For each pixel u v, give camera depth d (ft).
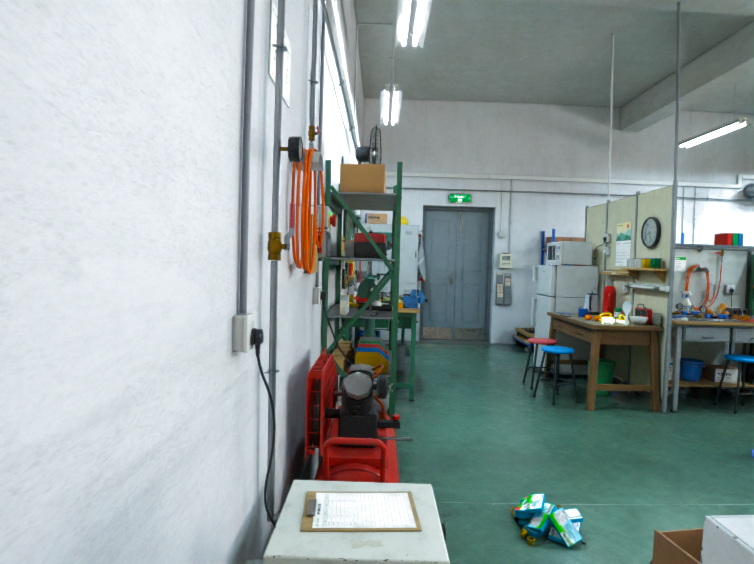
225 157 3.397
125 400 2.117
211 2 2.994
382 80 22.598
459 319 26.117
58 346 1.652
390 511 4.230
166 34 2.395
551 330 17.200
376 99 25.131
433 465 9.694
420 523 4.070
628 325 13.737
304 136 6.765
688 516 7.738
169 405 2.581
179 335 2.696
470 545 6.884
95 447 1.887
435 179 25.247
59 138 1.620
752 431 11.995
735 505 8.097
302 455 7.406
